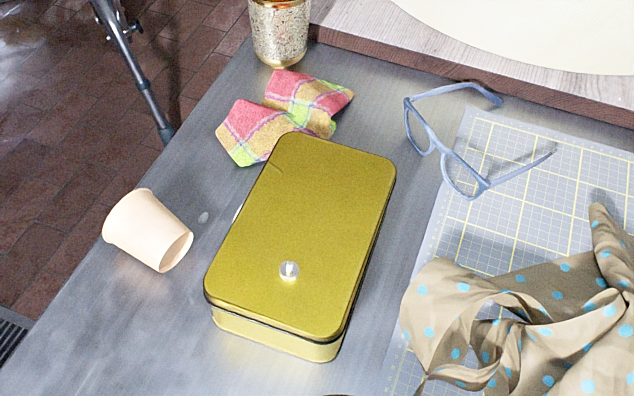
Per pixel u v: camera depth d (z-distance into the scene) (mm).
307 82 639
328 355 471
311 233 484
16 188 1645
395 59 707
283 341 468
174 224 508
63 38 2053
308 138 545
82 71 1950
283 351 482
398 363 480
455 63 678
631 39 619
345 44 720
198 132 636
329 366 480
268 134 599
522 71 669
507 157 621
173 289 519
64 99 1867
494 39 665
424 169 612
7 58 1981
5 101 1855
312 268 465
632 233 565
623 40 620
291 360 482
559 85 656
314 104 610
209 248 546
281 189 510
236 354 484
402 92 683
